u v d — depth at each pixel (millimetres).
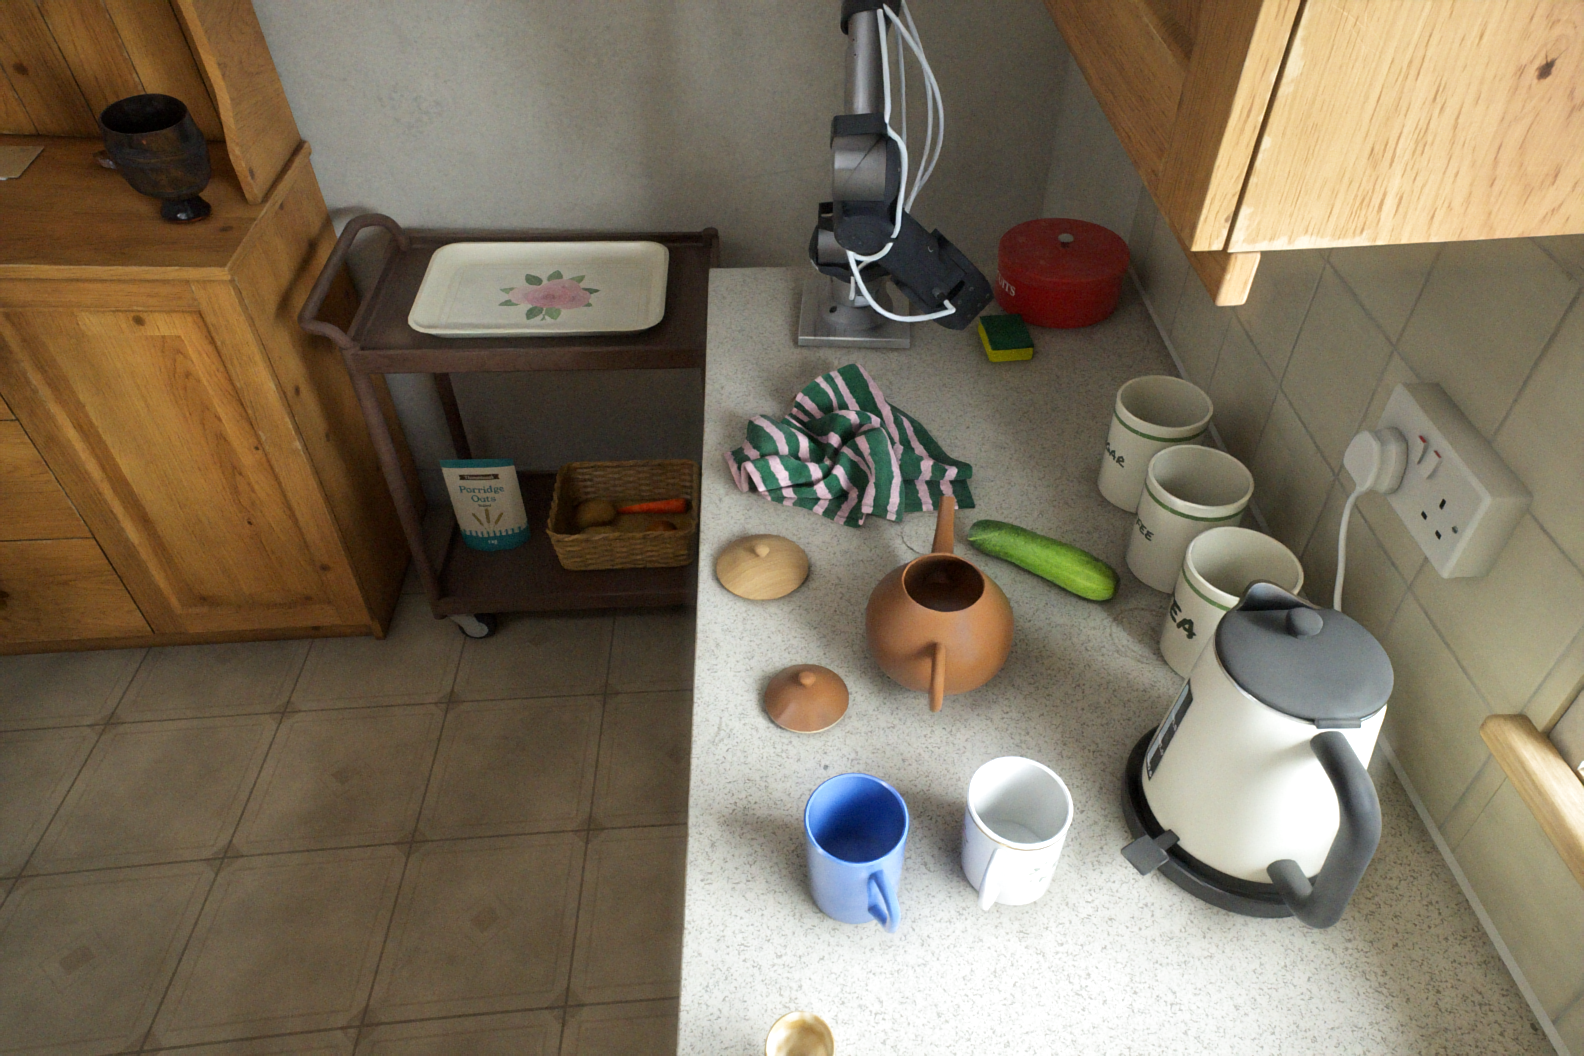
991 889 845
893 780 999
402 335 1879
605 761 2091
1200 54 611
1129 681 1087
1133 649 1117
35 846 1983
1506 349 862
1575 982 833
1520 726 849
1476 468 859
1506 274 861
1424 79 571
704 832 960
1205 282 662
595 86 1999
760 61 1985
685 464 2388
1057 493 1292
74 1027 1764
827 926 899
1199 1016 856
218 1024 1758
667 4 1916
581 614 2365
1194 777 882
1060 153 2076
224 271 1702
